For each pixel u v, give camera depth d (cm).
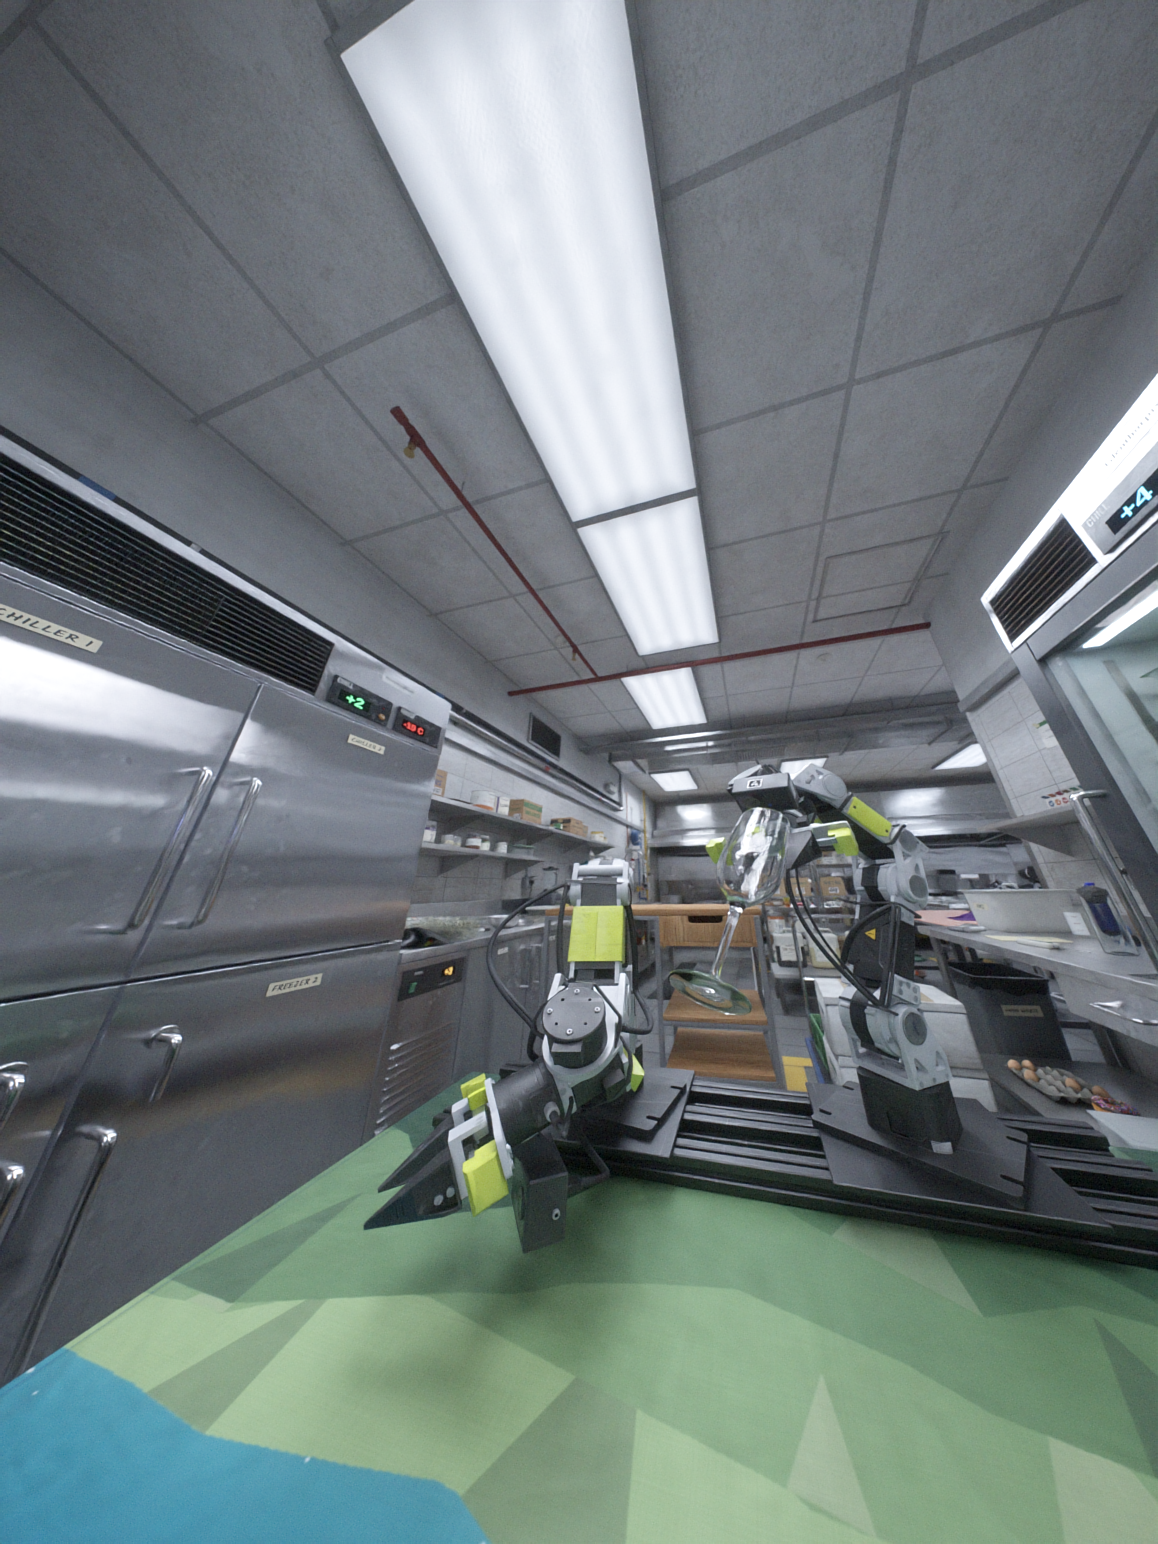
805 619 268.6
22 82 87.3
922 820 656.8
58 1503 19.7
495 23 80.1
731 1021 160.1
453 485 164.8
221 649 119.8
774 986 369.1
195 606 90.7
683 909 181.3
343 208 104.1
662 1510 19.2
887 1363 24.9
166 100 89.5
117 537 75.5
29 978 59.7
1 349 110.6
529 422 148.6
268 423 151.4
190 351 131.0
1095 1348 25.5
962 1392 23.4
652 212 102.8
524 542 205.3
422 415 149.7
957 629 230.6
